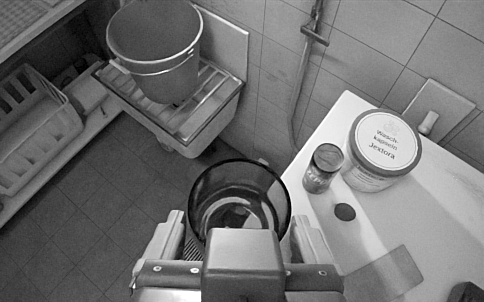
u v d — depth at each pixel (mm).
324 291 140
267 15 908
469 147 782
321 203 632
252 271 118
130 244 1537
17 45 1022
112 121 1861
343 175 648
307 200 635
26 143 1356
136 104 1140
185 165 1745
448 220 620
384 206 632
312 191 627
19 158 1366
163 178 1706
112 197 1646
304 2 794
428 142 704
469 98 688
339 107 741
